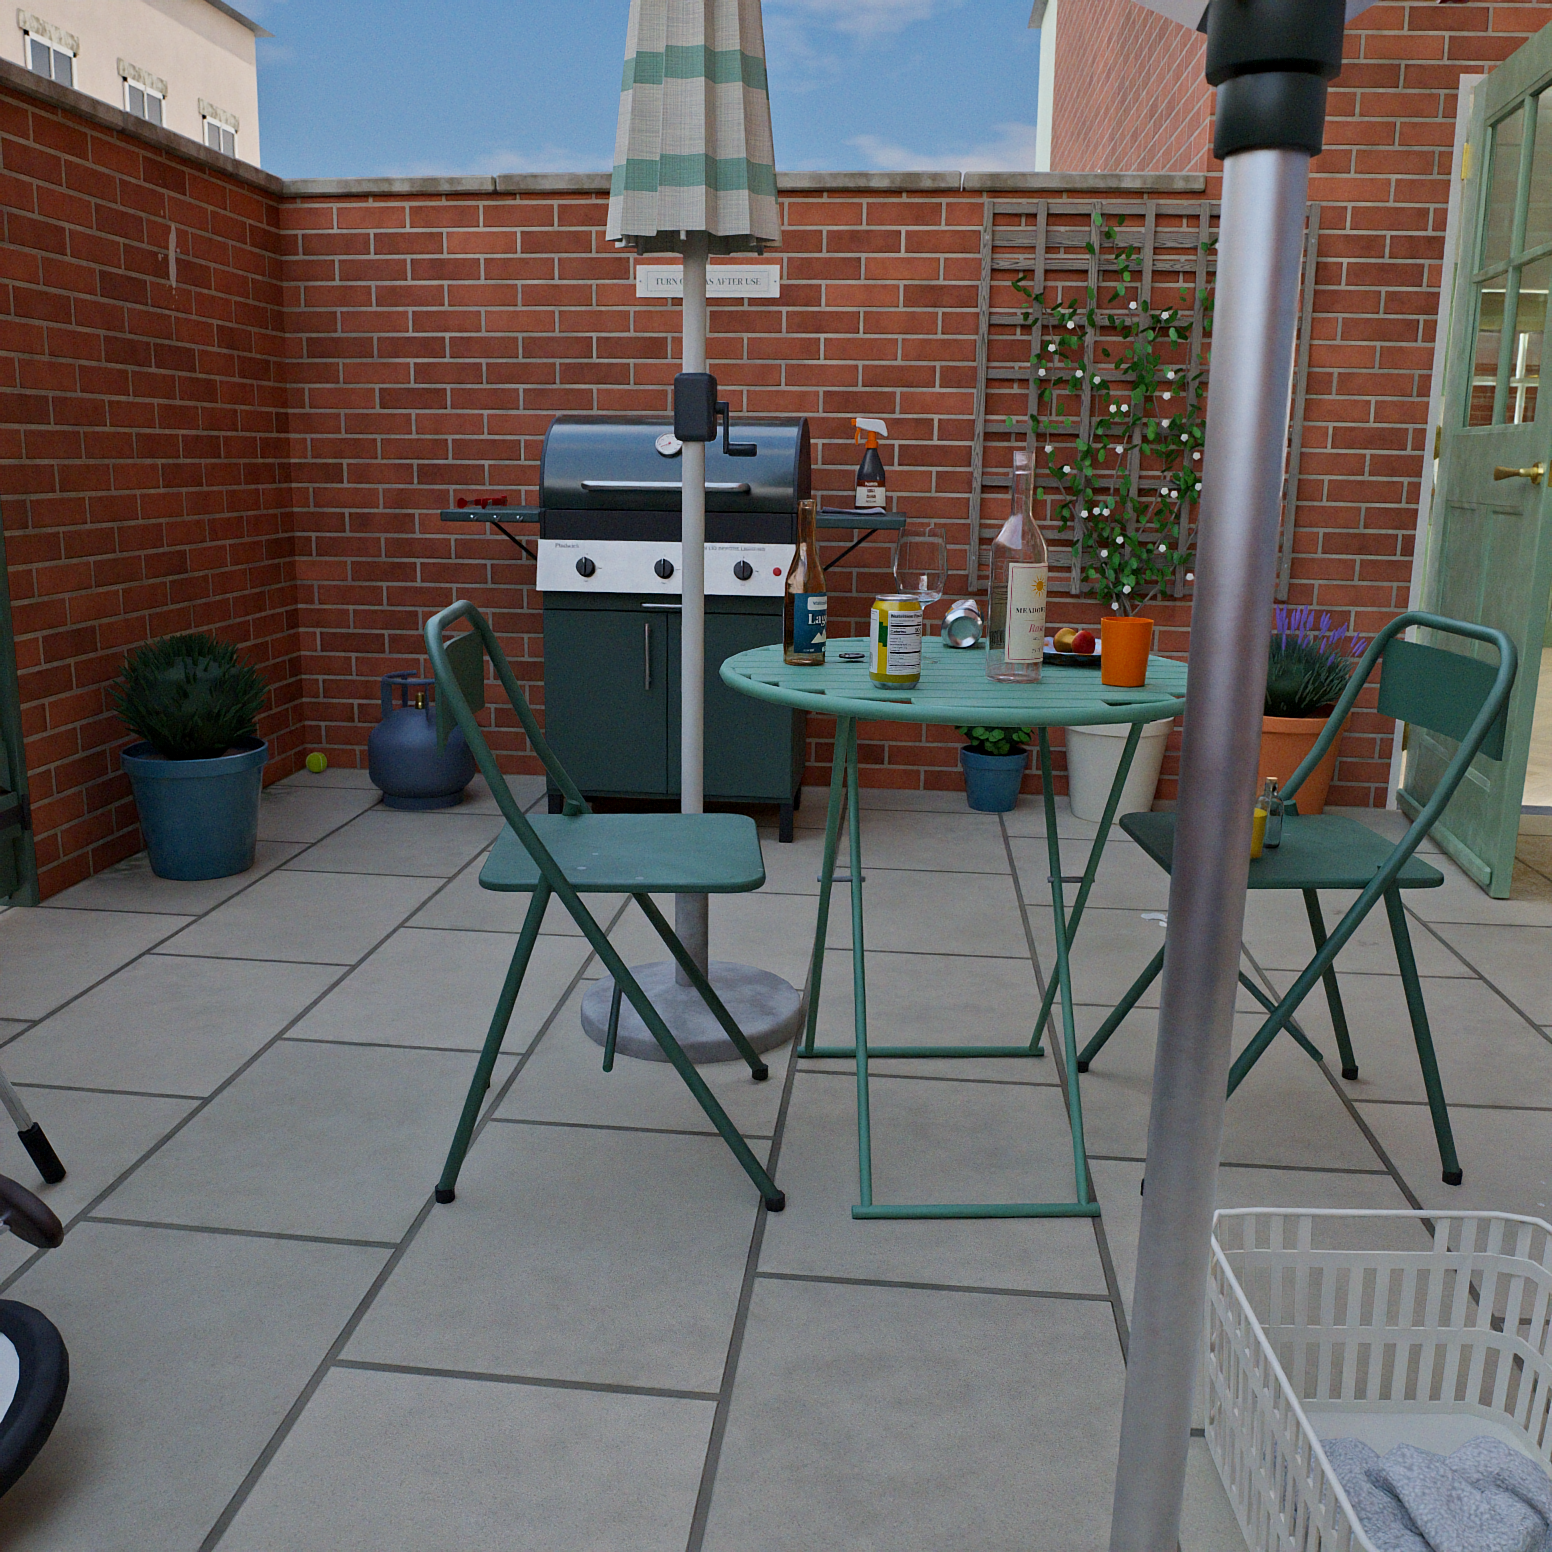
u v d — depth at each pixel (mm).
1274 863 1923
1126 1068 2331
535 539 4234
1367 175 3771
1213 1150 847
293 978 2673
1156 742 3862
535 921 1800
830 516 3482
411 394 4178
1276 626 4059
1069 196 3866
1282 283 734
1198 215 3841
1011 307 3946
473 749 1729
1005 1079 2284
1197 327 3875
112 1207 1842
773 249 3980
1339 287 3842
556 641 3602
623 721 3629
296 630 4353
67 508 3124
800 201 3944
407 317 4130
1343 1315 1646
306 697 4420
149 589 3487
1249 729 788
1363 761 4115
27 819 3007
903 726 4239
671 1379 1520
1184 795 810
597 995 2500
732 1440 1425
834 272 3976
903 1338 1599
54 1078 2220
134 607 3421
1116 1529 921
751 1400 1488
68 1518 1290
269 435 4111
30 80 2867
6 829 2954
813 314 4008
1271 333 739
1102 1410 1477
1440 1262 1434
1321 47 697
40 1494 1320
